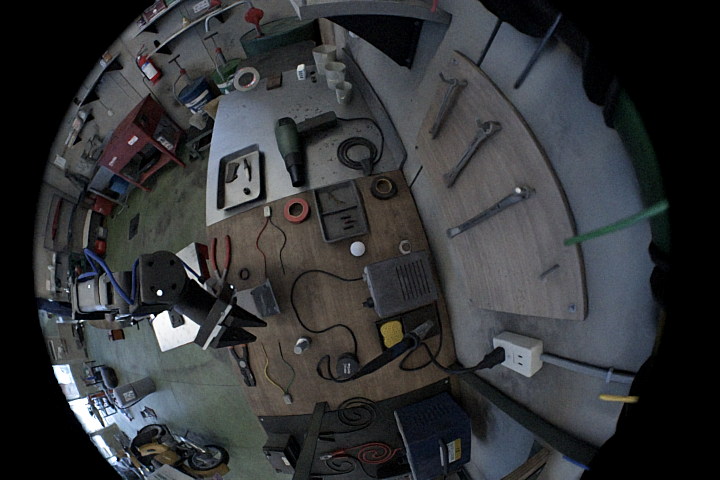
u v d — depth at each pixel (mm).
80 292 89
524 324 196
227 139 528
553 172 107
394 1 90
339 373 389
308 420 400
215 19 423
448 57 163
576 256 98
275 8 575
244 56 969
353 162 502
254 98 560
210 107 1162
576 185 90
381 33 184
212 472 588
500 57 94
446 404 349
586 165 70
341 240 474
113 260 1306
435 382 419
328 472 363
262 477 980
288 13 671
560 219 111
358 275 462
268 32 650
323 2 86
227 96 572
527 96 99
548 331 150
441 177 310
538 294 155
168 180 1443
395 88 357
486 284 259
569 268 108
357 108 541
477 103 160
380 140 519
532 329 180
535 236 150
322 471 364
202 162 1459
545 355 146
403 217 484
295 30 648
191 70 802
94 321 580
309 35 751
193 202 1395
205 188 1413
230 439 1064
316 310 450
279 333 440
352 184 475
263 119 538
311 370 427
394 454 379
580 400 66
